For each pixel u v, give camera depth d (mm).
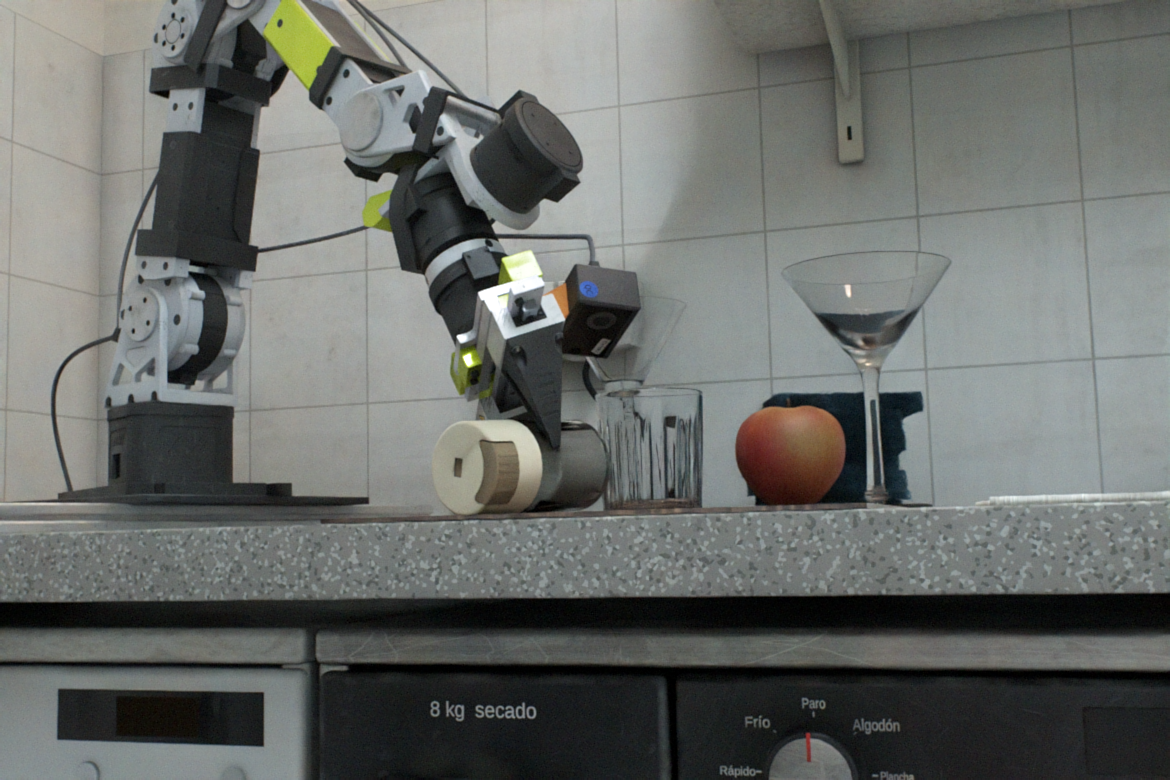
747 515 635
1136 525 578
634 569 650
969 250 1264
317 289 1494
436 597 684
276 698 782
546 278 1404
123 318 1077
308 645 788
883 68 1308
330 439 1470
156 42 1078
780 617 772
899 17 1249
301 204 1511
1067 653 645
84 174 1578
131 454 1028
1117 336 1214
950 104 1283
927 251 1277
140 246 1056
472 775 737
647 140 1382
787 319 1315
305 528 712
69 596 758
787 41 1303
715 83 1363
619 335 919
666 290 1359
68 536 762
